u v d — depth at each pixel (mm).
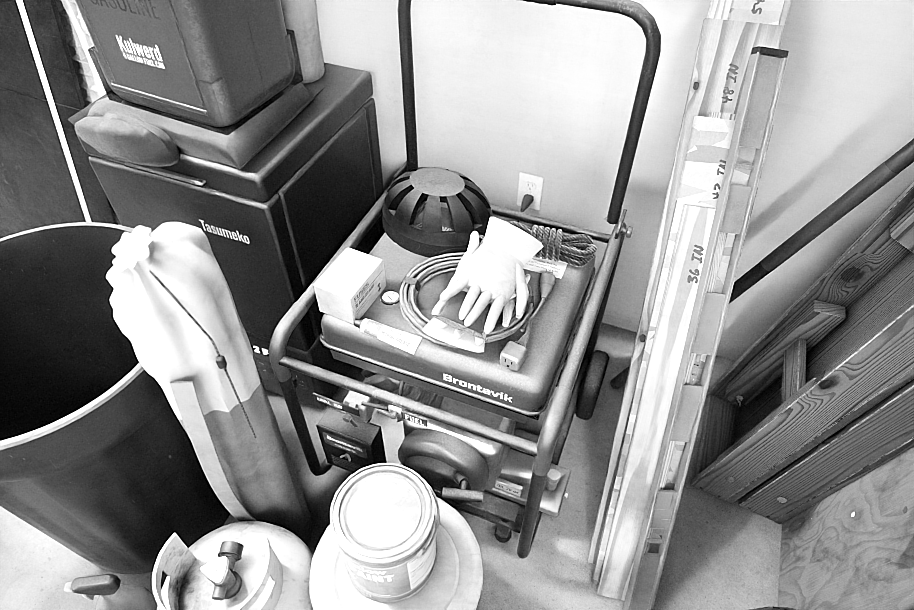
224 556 1069
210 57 1057
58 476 1051
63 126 1551
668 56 1361
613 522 1373
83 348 1484
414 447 1312
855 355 1118
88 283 1382
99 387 1569
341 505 1001
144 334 855
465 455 1287
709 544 1516
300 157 1267
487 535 1533
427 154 1814
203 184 1214
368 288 1184
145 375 1042
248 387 1046
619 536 1378
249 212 1237
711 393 1768
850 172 1381
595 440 1717
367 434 1354
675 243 1203
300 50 1338
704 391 1237
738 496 1553
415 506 1000
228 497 1165
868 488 1283
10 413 1379
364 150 1525
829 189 1426
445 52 1563
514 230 1186
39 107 1548
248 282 1421
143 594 1292
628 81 1435
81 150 1573
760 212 1534
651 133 1501
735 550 1506
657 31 1052
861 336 1298
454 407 1385
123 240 814
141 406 1082
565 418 1635
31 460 993
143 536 1320
